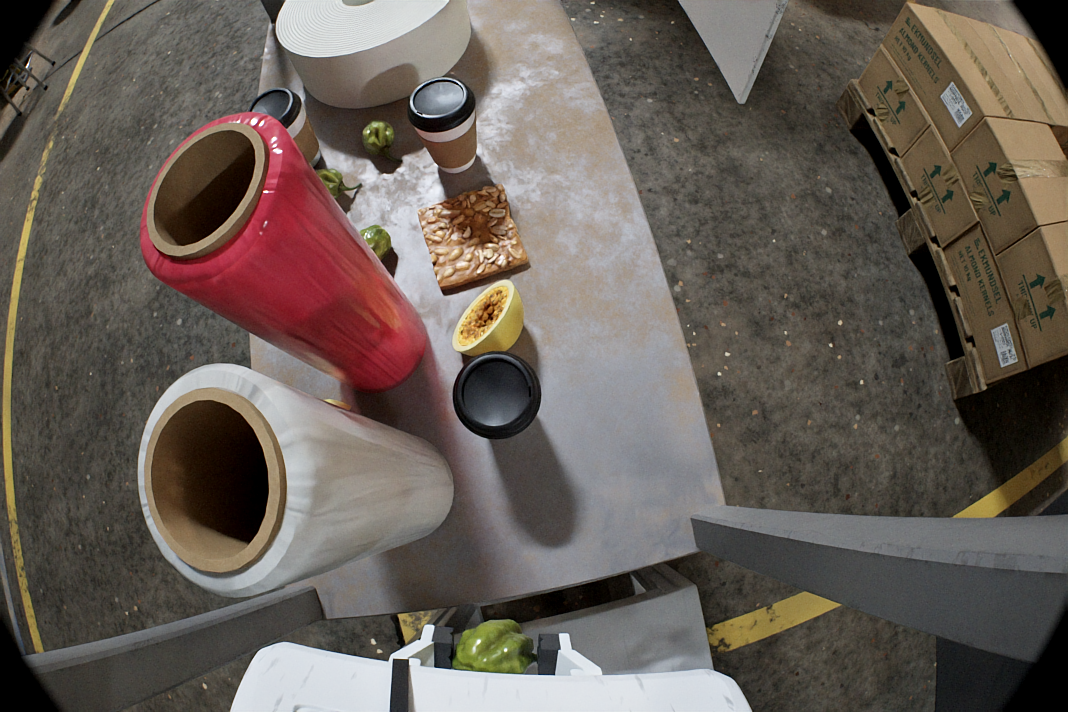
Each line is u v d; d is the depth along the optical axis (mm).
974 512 1080
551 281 522
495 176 554
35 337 1339
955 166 973
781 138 1374
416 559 464
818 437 1168
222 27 1636
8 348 1339
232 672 1069
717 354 1229
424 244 538
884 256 1274
